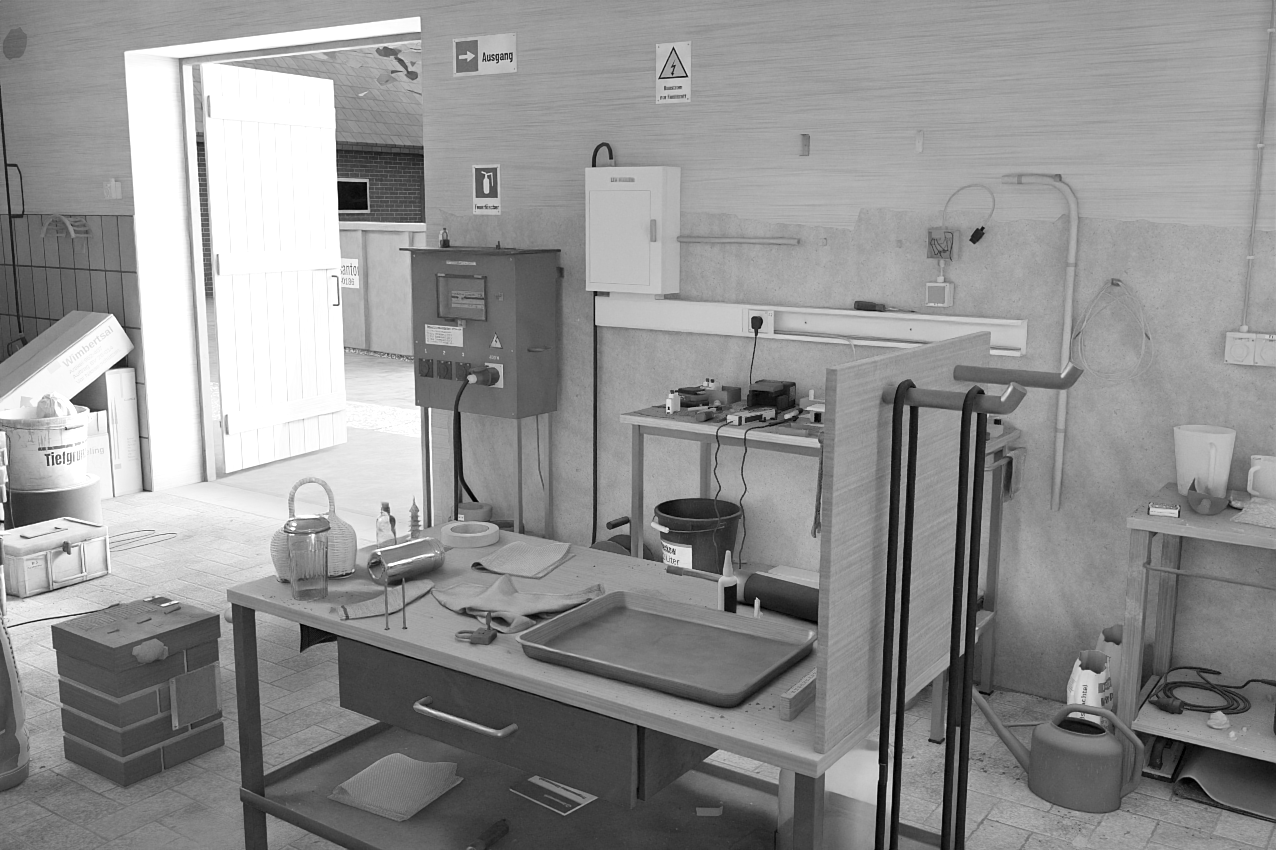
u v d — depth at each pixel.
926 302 3.789
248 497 6.355
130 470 6.411
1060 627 3.741
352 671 2.021
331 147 7.353
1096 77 3.457
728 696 1.664
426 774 2.329
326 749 2.424
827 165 3.973
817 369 4.097
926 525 1.750
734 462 4.341
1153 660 3.517
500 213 4.806
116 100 6.179
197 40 5.740
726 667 1.813
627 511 4.652
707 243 4.277
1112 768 3.055
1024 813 3.072
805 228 4.049
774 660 1.842
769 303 4.168
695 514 4.248
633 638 1.933
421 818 2.193
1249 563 3.404
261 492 6.466
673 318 4.329
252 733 2.227
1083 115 3.492
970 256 3.739
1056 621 3.746
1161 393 3.475
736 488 4.351
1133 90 3.406
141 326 6.316
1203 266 3.364
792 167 4.047
